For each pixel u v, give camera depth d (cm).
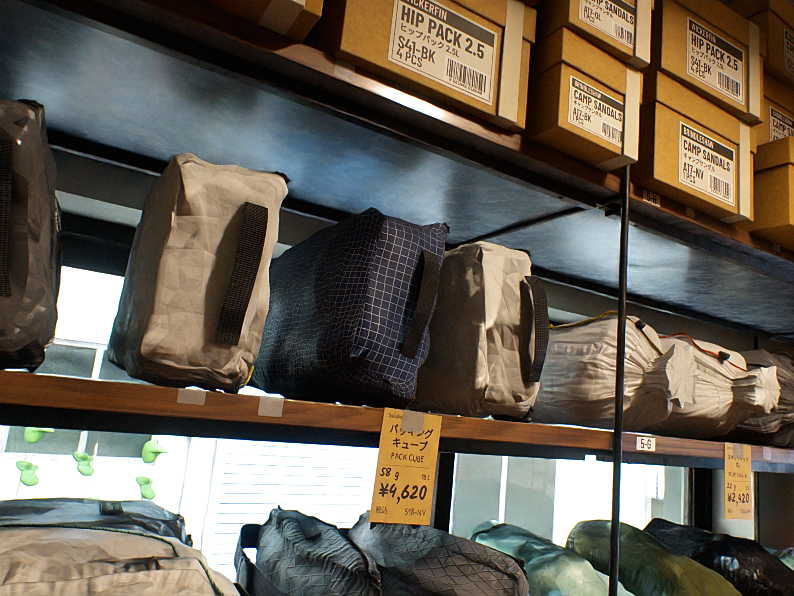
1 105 37.5
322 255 55.4
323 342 48.6
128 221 78.6
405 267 50.2
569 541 96.5
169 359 38.1
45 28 43.7
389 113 51.1
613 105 58.5
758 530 128.6
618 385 59.1
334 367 48.0
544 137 56.4
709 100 69.6
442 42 51.0
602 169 62.1
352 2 46.6
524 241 83.6
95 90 52.4
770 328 127.6
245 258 39.2
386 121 51.2
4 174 35.2
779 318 116.8
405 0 49.3
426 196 70.0
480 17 53.7
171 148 63.5
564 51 55.0
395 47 48.3
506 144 55.4
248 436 42.2
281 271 65.7
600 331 72.1
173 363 38.2
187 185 39.1
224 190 40.3
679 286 99.8
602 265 91.8
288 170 66.3
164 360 38.0
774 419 86.9
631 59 59.4
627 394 68.3
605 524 95.9
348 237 52.2
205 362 39.7
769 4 79.1
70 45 45.6
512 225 77.3
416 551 63.5
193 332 38.8
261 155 62.9
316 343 49.8
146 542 40.5
